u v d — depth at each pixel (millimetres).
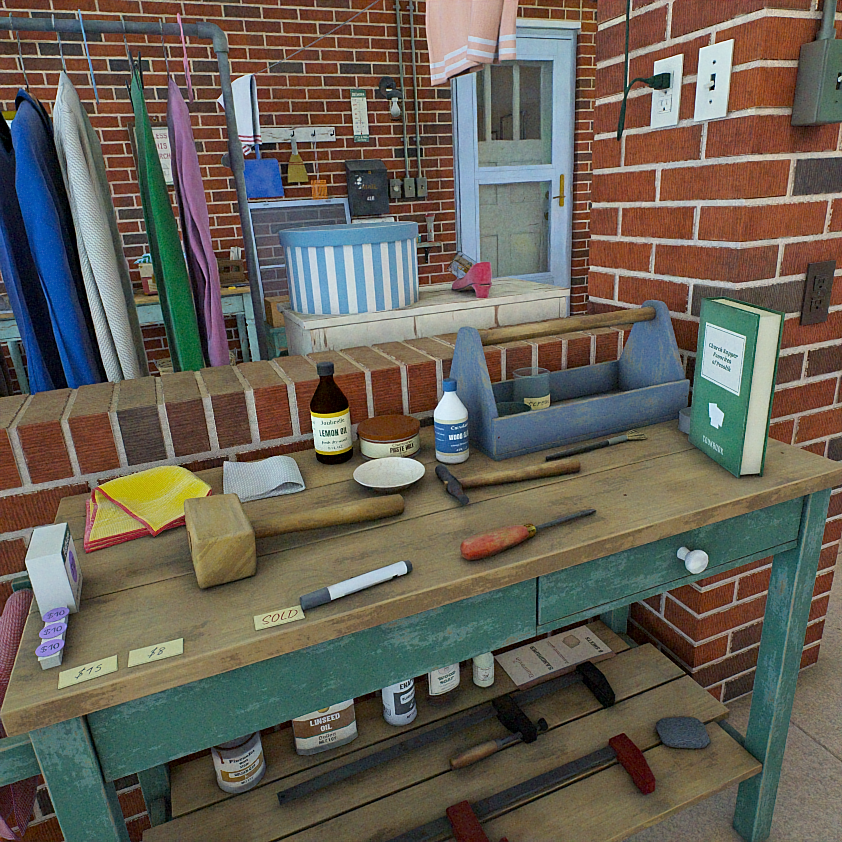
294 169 3887
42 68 3329
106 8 3359
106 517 876
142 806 1211
